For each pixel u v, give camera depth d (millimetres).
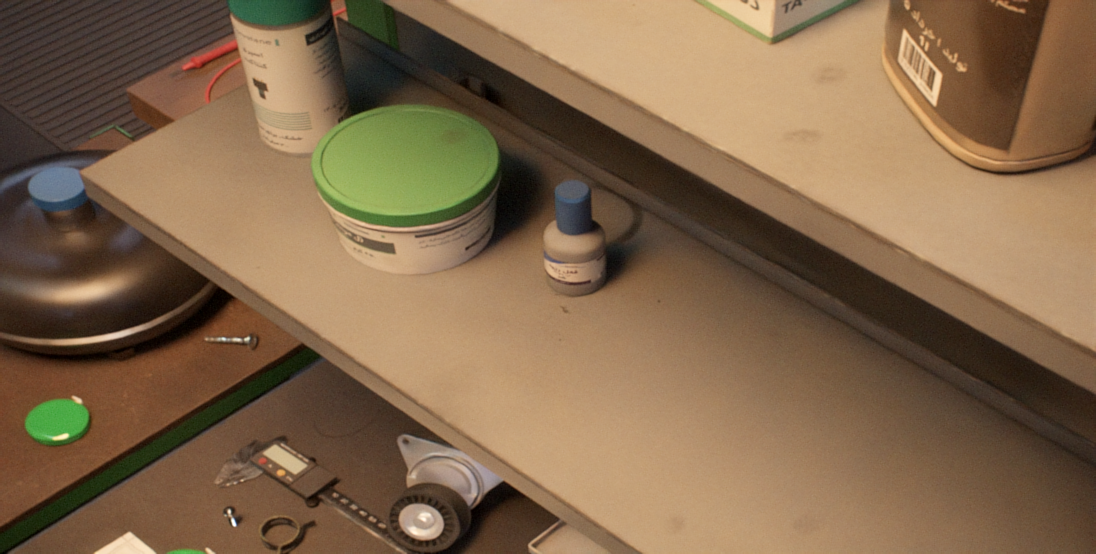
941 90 754
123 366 1692
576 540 1530
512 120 1244
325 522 1549
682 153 803
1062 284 725
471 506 1519
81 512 1561
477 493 1513
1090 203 755
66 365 1695
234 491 1573
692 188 1233
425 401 1103
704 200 1233
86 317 1625
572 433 1085
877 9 839
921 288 751
